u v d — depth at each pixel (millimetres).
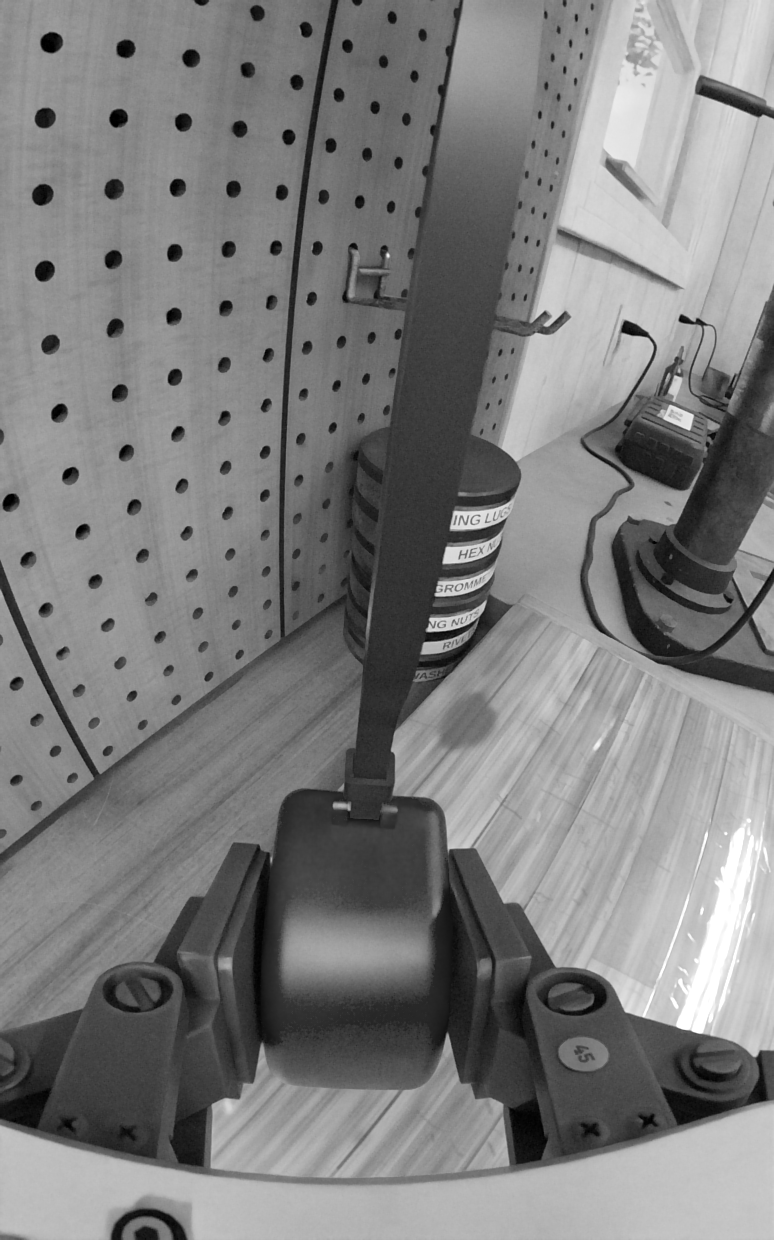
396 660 50
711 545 393
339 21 120
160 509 209
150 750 281
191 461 211
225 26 95
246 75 119
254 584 294
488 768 274
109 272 131
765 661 376
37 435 142
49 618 181
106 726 237
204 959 56
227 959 58
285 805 91
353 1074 68
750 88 796
